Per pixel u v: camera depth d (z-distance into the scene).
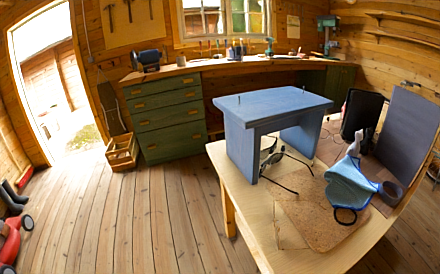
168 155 1.643
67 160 1.838
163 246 0.940
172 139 1.576
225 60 1.532
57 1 0.914
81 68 1.405
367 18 1.424
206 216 1.135
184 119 1.520
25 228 0.776
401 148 0.378
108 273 0.740
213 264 0.838
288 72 2.300
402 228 0.735
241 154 0.489
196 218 1.124
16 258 0.567
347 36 1.865
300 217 0.366
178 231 1.037
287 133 0.630
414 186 0.351
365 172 0.456
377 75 1.641
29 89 3.235
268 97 0.484
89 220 1.073
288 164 0.543
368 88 1.847
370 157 0.514
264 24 1.892
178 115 1.482
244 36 1.862
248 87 2.227
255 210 0.405
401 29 1.042
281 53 2.118
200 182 1.430
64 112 4.154
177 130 1.549
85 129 2.690
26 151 1.476
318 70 1.902
